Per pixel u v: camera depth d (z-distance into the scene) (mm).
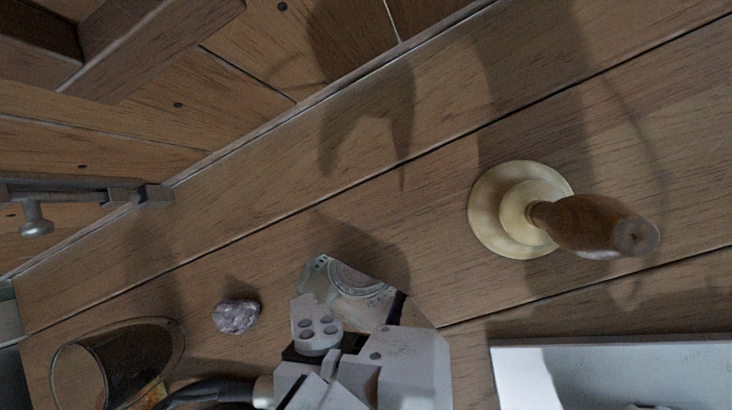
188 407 340
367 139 275
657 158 211
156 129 238
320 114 289
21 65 123
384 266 271
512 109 239
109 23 131
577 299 226
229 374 323
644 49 214
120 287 372
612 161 219
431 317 259
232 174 320
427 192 259
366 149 275
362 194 277
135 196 310
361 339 131
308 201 293
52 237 366
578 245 103
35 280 422
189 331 339
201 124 256
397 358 106
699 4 204
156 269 354
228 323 300
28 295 427
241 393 113
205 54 185
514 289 239
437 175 257
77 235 395
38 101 170
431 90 258
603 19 220
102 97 156
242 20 171
